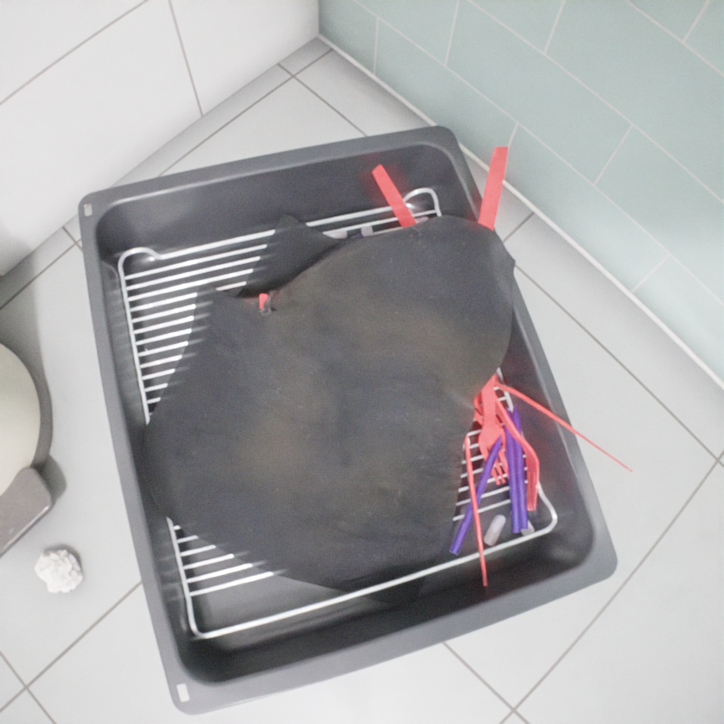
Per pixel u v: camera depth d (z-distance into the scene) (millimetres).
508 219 692
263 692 435
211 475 545
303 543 523
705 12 371
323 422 548
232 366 563
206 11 602
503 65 570
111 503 587
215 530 529
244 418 563
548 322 655
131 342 575
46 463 597
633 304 663
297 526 519
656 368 641
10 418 524
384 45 688
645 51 436
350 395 572
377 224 681
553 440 539
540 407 529
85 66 540
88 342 638
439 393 579
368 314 568
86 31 510
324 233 638
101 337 513
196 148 715
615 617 561
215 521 532
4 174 558
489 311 539
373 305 567
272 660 467
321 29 759
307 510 523
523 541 583
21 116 525
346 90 745
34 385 595
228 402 566
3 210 591
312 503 527
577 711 533
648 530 587
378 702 536
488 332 541
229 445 555
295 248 627
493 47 562
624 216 589
